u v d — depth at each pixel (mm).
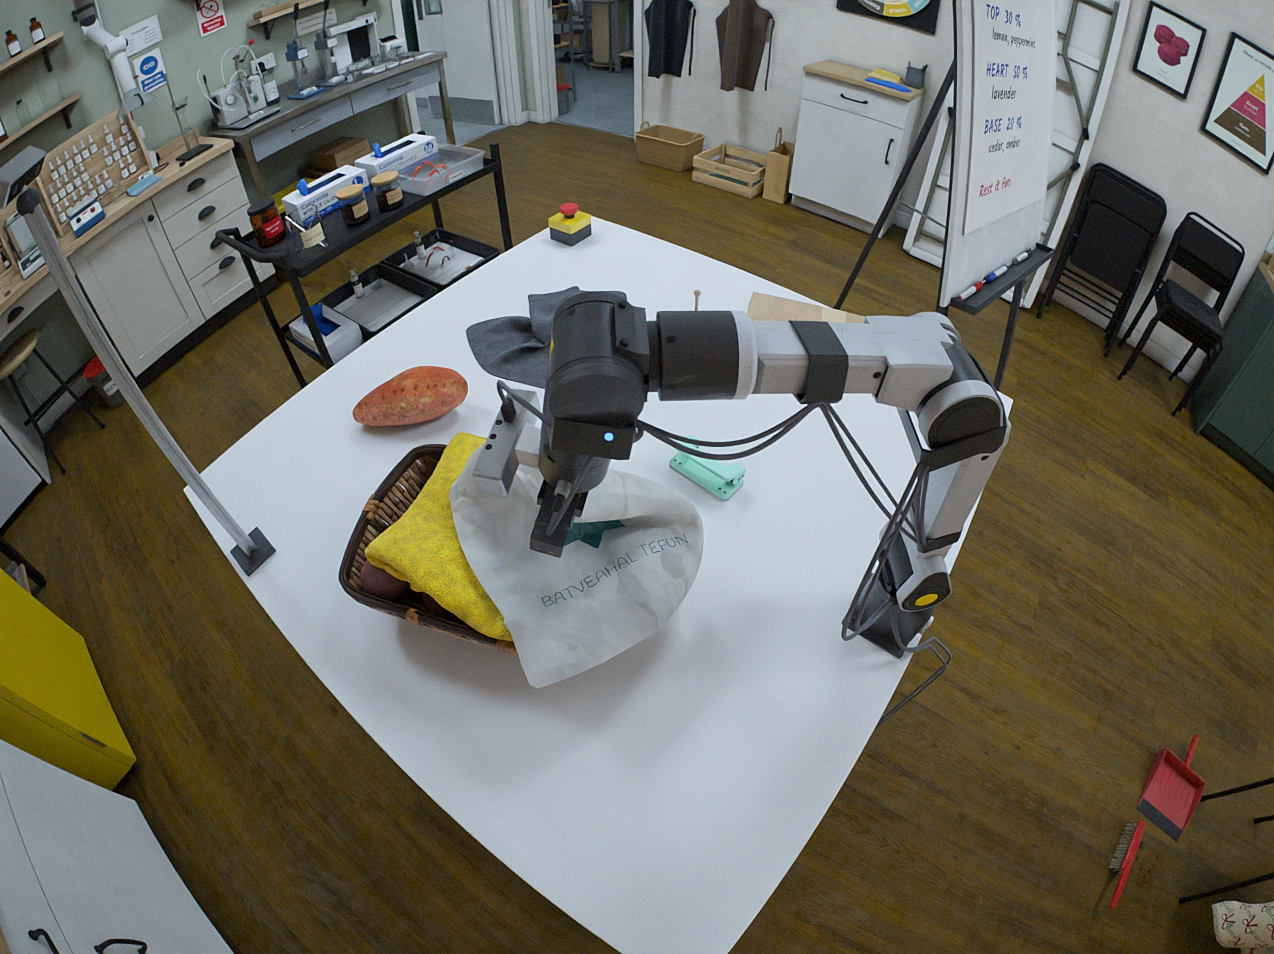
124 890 717
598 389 343
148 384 2267
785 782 594
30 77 1152
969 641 1535
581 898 518
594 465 437
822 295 2543
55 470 1934
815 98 2517
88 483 1884
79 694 1118
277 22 2122
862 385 374
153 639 1485
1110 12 1415
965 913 1069
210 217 2118
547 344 1032
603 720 641
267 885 1088
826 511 817
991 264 1259
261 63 2179
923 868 1159
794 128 3009
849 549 778
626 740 627
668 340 347
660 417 925
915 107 2361
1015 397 2169
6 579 1050
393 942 1048
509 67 3637
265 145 2139
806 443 894
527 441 465
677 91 3258
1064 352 2389
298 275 1187
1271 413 1682
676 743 625
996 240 1220
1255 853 928
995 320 2504
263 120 2084
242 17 1934
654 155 3385
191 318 2296
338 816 1234
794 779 596
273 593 727
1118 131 1839
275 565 754
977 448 390
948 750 1345
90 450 2007
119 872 753
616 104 4342
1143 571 1645
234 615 1564
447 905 1123
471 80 3845
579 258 1216
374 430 912
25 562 1448
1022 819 1201
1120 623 1530
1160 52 1396
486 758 610
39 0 956
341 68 2566
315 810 1236
